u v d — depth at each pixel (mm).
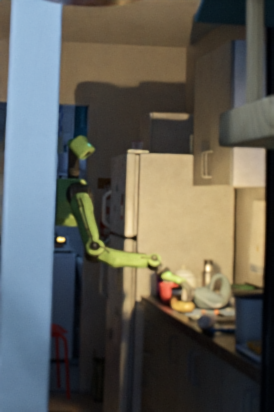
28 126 1064
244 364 2870
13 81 1070
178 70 6568
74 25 5878
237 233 5057
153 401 4352
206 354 3430
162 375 4187
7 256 1042
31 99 1069
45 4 1086
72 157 4605
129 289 4877
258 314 3154
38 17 1083
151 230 4931
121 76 6526
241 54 4216
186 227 4950
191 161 5002
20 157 1059
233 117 768
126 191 4957
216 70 4470
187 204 4967
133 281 4897
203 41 6083
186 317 3887
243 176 4137
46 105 1070
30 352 1029
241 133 741
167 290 4369
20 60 1074
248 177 4139
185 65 6577
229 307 4275
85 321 6255
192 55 6385
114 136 6463
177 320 3855
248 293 3180
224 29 5561
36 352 1029
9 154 1058
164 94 6535
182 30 5911
